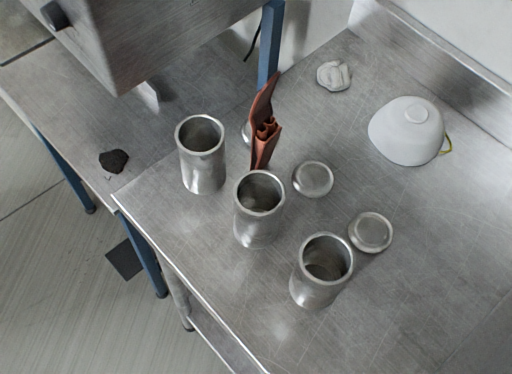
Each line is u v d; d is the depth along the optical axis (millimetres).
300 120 843
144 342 1548
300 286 644
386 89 876
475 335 676
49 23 716
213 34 843
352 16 910
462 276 725
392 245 744
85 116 1077
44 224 1718
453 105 856
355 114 851
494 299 711
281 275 719
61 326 1565
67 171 1482
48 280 1630
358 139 828
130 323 1573
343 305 701
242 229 689
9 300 1599
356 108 856
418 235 752
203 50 1170
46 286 1621
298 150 815
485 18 740
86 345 1541
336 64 874
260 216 632
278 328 685
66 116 1076
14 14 1294
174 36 778
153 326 1570
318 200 775
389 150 797
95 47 696
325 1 972
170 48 791
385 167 805
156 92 1070
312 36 1067
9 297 1603
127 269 1475
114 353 1532
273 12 896
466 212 771
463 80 809
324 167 783
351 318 693
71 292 1614
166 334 1560
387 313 698
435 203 777
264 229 673
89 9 633
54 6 701
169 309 1595
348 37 929
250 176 668
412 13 832
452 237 752
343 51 914
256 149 718
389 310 700
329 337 681
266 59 1009
